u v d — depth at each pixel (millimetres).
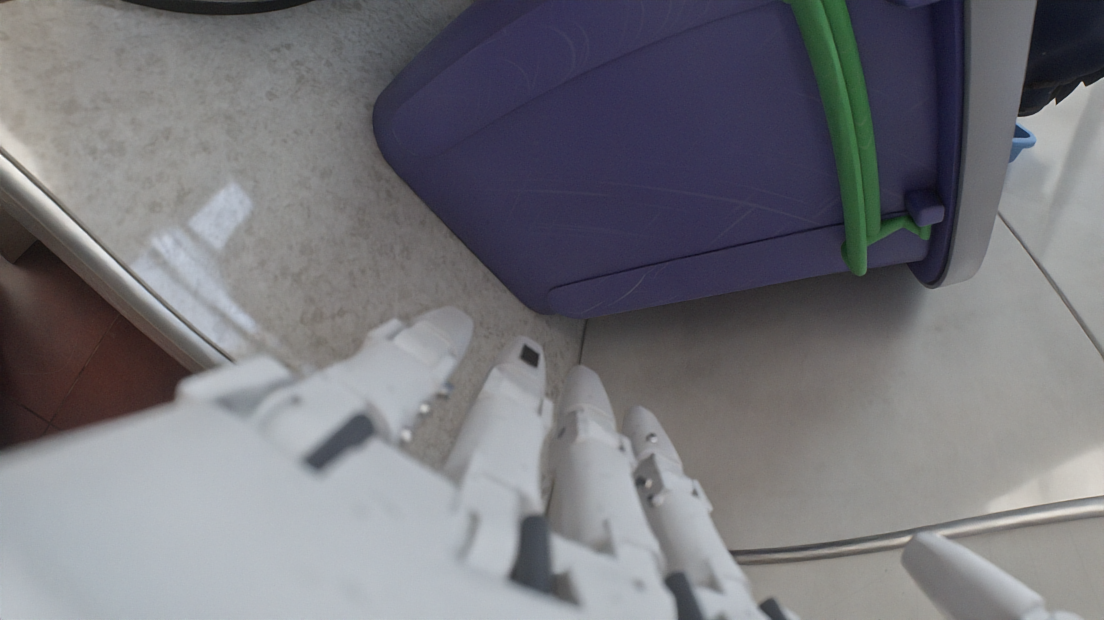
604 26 112
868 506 129
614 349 301
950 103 72
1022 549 65
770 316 234
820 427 172
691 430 223
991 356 115
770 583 138
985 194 83
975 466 98
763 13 90
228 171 122
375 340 59
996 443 95
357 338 167
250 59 128
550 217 199
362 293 174
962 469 103
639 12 104
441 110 158
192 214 108
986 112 63
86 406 439
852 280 205
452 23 145
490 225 215
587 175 172
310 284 152
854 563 117
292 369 138
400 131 172
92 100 68
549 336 289
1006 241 129
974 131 70
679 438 225
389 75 206
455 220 219
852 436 156
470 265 238
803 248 161
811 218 149
